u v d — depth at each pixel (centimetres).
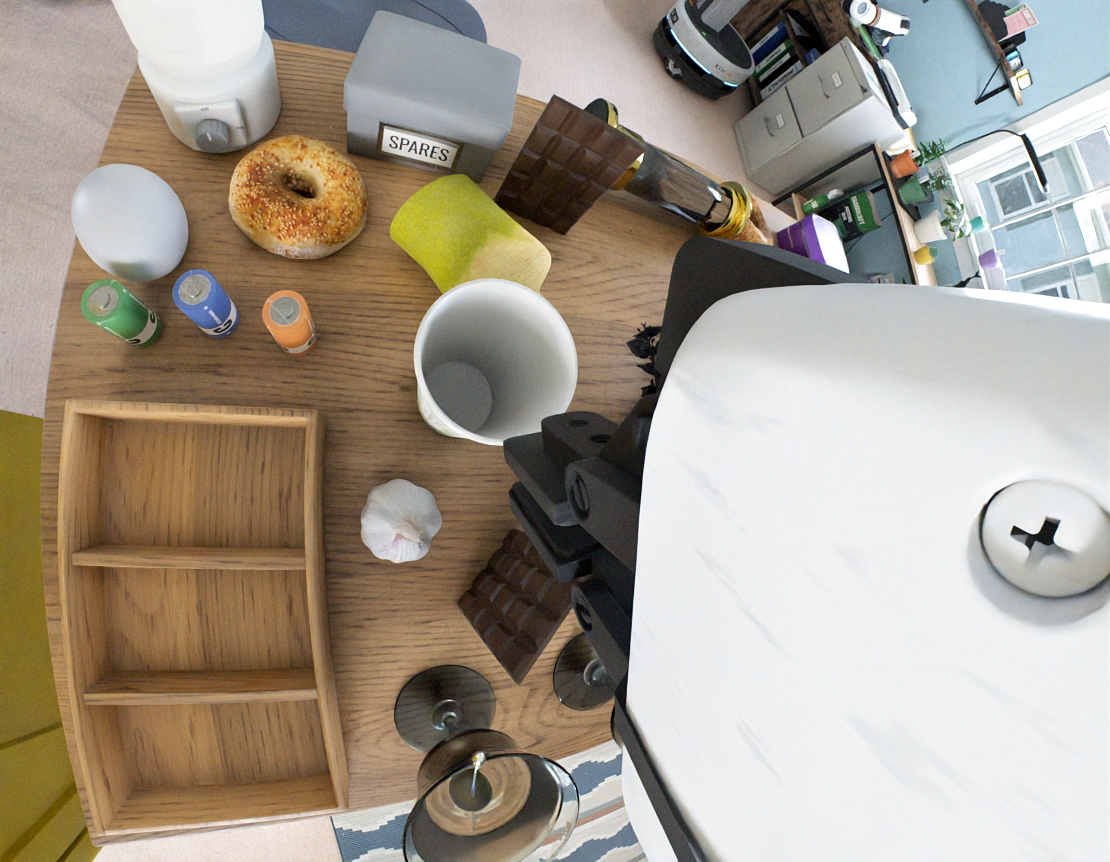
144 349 18.5
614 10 150.1
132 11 10.6
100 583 15.5
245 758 18.3
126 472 17.2
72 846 22.2
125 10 10.5
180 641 17.7
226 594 19.4
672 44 147.7
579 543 8.8
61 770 24.7
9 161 49.8
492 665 27.4
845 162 145.3
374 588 24.4
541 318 20.7
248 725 18.8
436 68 21.9
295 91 23.2
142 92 17.7
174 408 16.6
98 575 15.4
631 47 151.1
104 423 16.5
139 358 18.3
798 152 153.3
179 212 16.8
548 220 31.5
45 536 14.7
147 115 18.0
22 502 27.7
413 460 26.4
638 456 6.2
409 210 22.0
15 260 51.9
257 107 19.4
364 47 19.5
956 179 134.0
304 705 20.6
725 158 170.8
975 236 131.4
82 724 12.3
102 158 16.7
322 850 71.8
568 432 9.5
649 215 38.6
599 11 145.0
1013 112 102.3
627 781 5.7
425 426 27.0
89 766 12.0
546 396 21.9
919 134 139.4
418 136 24.3
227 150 20.7
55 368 15.6
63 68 54.1
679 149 154.8
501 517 28.9
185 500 18.8
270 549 20.7
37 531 29.5
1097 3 68.5
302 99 23.5
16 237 51.8
